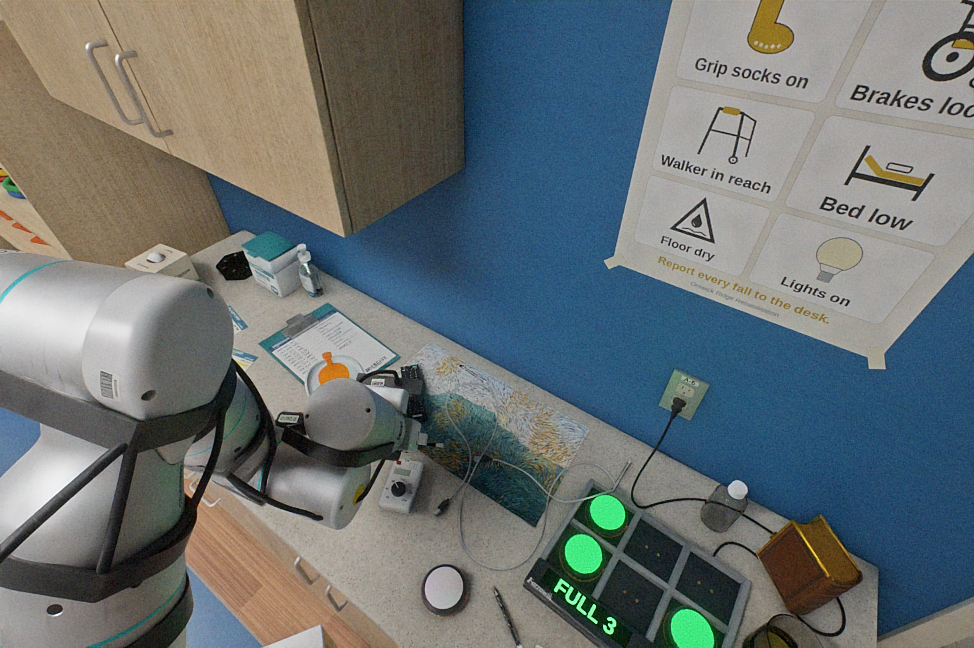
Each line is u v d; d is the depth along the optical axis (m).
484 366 1.250
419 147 0.800
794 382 0.794
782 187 0.639
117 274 0.305
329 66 0.594
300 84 0.597
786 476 0.917
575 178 0.814
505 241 0.992
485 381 1.201
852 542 0.918
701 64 0.613
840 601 0.862
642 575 0.871
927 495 0.775
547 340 1.093
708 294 0.792
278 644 0.780
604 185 0.790
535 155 0.834
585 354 1.047
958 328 0.619
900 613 0.952
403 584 0.859
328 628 1.572
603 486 0.984
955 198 0.548
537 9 0.692
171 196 1.540
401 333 1.328
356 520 0.941
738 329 0.798
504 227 0.972
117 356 0.275
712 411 0.931
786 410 0.834
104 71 0.890
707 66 0.610
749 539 0.941
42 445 0.296
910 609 0.931
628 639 0.779
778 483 0.939
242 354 1.248
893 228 0.595
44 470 0.290
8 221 2.064
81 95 1.016
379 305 1.410
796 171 0.619
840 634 0.828
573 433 1.108
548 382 1.179
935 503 0.775
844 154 0.581
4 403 0.283
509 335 1.162
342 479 0.606
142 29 0.734
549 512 0.968
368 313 1.383
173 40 0.703
